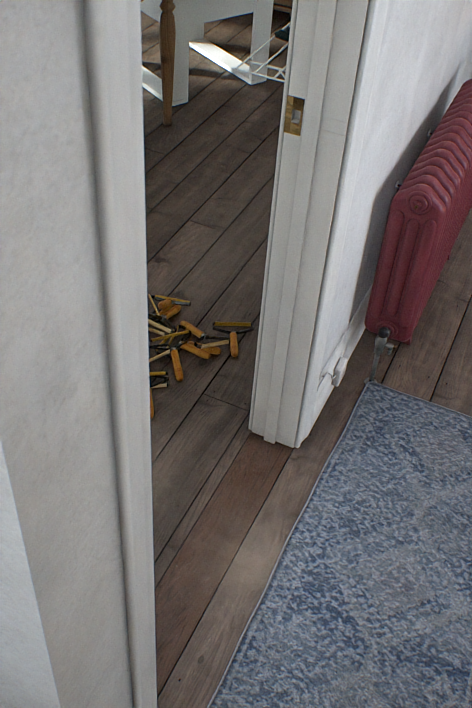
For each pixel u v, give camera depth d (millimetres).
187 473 2139
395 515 2070
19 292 681
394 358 2526
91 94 678
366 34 1435
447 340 2605
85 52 653
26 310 701
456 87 2870
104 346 873
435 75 2344
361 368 2483
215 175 3291
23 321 703
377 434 2275
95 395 894
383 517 2063
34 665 1076
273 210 1763
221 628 1817
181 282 2751
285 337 1960
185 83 3689
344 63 1480
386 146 2006
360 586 1910
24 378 737
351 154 1611
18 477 791
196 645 1784
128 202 778
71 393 837
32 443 794
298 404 2106
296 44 1498
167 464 2158
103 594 1148
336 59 1482
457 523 2062
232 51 4245
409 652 1792
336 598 1882
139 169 780
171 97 3495
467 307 2740
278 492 2110
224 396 2359
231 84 3944
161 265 2816
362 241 2144
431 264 2170
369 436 2268
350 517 2057
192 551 1962
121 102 699
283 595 1879
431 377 2471
